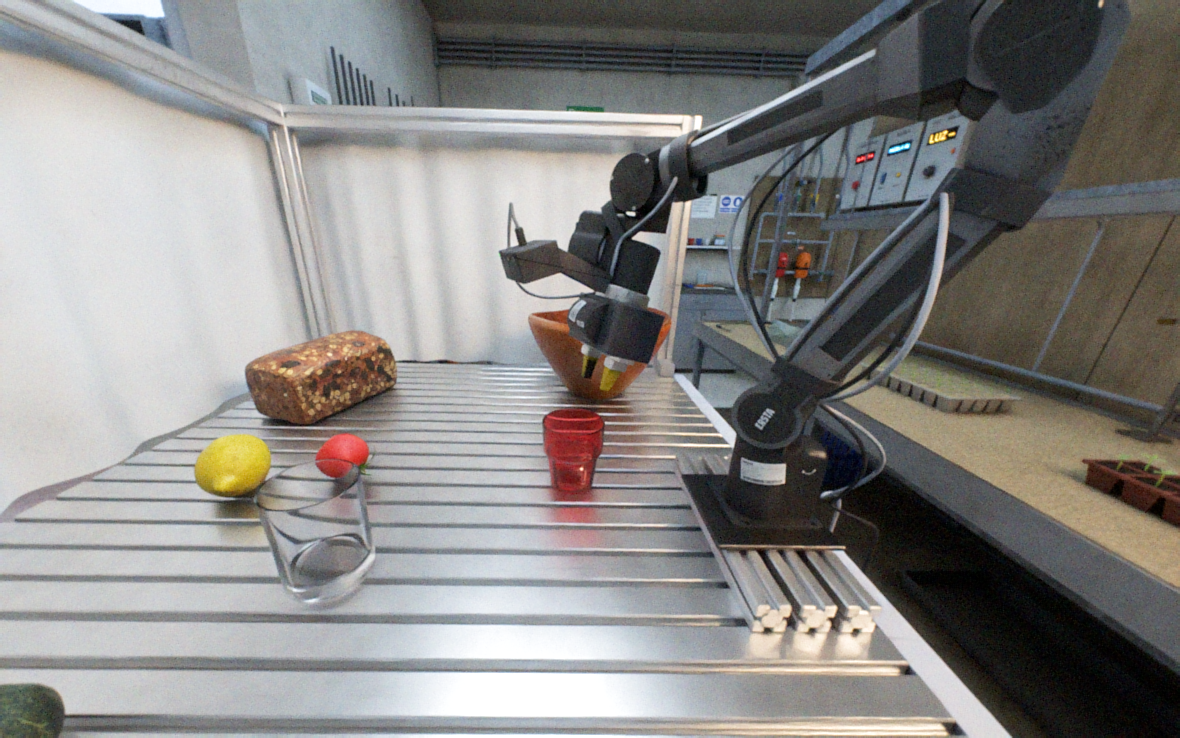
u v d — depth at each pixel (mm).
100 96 539
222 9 1334
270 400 669
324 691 281
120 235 565
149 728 268
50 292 482
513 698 280
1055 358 1284
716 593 369
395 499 491
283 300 897
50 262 486
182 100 661
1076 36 206
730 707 278
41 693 242
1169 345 1044
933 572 1224
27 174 470
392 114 806
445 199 914
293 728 270
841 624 331
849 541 1421
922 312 231
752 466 394
